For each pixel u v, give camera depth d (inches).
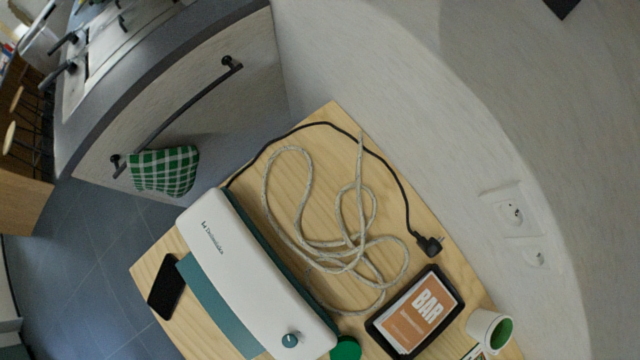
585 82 2.78
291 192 17.39
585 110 3.21
